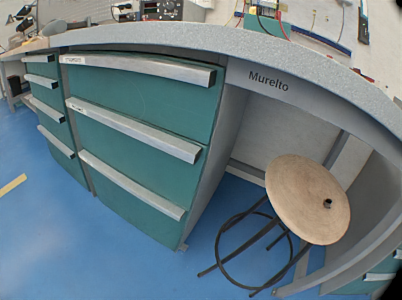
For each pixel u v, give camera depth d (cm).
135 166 50.7
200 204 62.5
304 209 28.3
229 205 97.9
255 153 103.0
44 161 119.7
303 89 18.9
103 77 41.0
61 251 65.9
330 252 51.1
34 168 111.9
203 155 34.7
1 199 81.5
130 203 65.9
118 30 27.0
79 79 47.6
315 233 22.5
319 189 32.6
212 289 55.9
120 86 39.0
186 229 59.9
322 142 71.7
